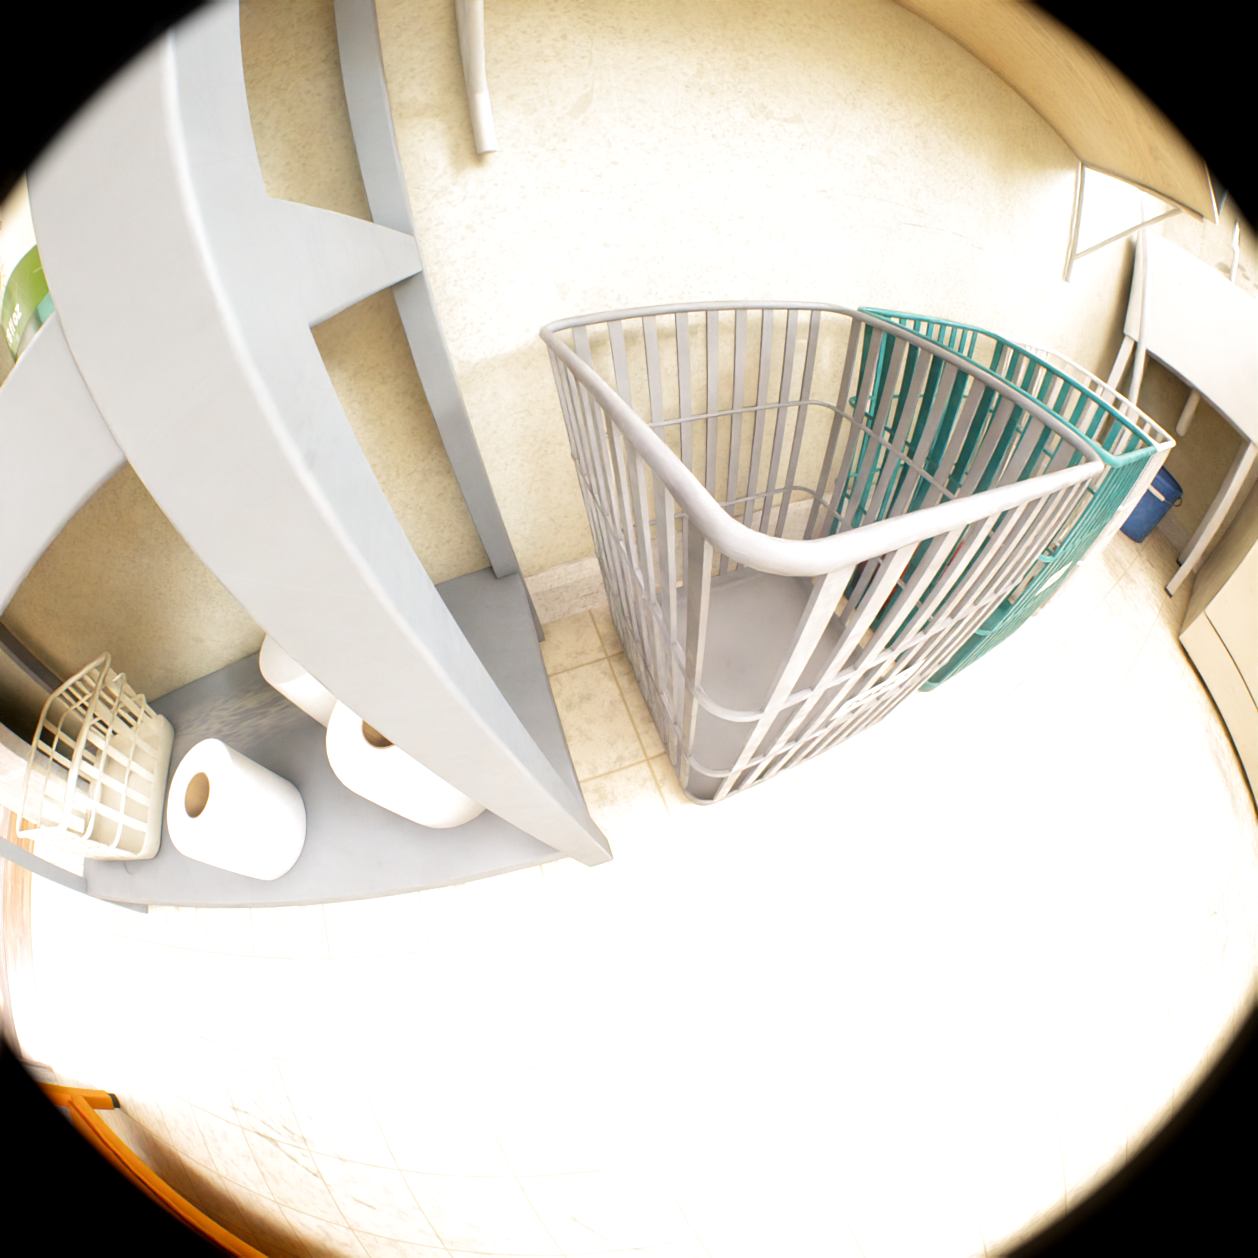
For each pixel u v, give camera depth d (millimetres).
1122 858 243
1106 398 524
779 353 403
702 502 119
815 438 516
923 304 372
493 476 422
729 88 156
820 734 327
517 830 303
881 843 374
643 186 235
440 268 248
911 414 313
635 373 383
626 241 275
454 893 385
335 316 242
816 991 287
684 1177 158
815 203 261
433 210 207
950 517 111
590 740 493
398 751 245
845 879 358
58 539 189
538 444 412
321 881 270
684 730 288
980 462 259
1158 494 461
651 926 356
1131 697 383
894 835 376
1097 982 151
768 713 203
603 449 230
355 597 65
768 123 187
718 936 343
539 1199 137
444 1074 246
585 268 287
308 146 115
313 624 65
